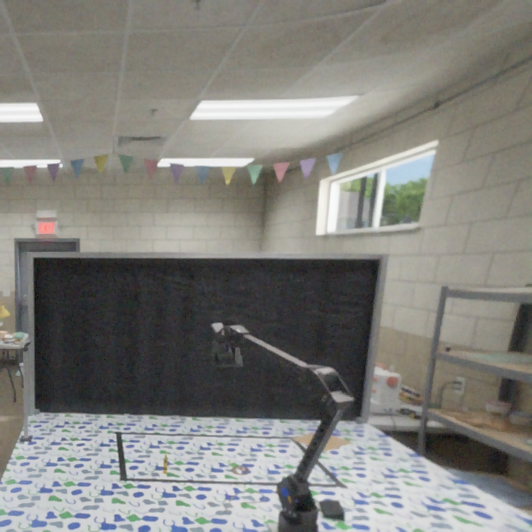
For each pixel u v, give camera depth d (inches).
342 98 147.60
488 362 108.91
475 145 136.14
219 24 99.96
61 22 98.83
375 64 125.20
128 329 109.38
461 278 135.33
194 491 76.95
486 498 77.40
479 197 132.63
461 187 137.86
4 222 303.84
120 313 108.97
